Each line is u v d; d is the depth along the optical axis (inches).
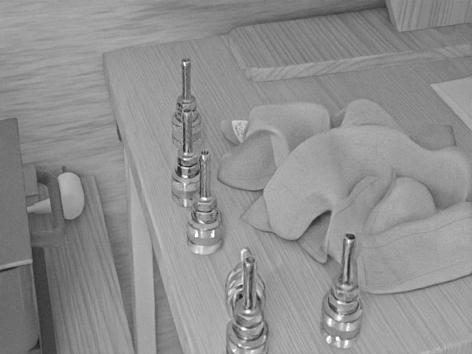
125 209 40.82
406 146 25.41
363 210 26.04
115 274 33.10
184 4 36.75
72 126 37.62
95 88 37.13
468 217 24.14
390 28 37.19
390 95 33.48
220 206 27.17
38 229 35.22
